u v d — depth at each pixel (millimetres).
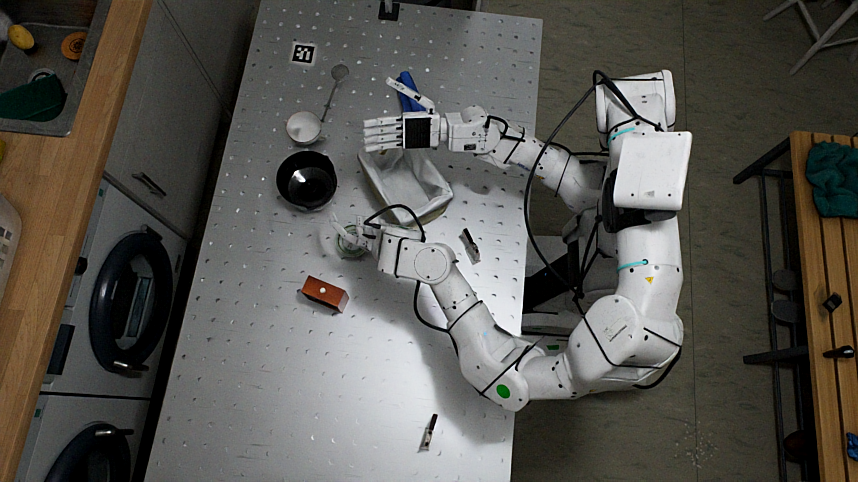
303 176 1597
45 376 1465
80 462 1598
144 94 1756
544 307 1665
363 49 1720
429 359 1461
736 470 2160
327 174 1585
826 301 1906
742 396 2239
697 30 2724
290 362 1451
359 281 1527
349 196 1583
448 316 1146
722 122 2585
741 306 2342
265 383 1435
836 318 1898
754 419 2215
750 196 2484
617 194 869
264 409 1417
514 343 1169
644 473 2150
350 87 1682
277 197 1582
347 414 1418
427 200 1560
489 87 1692
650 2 2764
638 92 1047
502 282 1523
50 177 1467
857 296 1921
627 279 937
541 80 2626
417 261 1122
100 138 1501
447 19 1757
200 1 2073
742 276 2379
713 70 2662
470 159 1624
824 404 1817
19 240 1417
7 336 1350
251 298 1496
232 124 1639
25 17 1776
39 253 1409
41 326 1358
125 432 1731
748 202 2475
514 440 2173
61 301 1398
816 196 1989
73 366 1587
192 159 2145
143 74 1738
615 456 2165
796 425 2212
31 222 1431
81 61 1563
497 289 1517
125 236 1800
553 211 2443
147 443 2086
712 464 2164
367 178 1573
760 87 2642
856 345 1878
